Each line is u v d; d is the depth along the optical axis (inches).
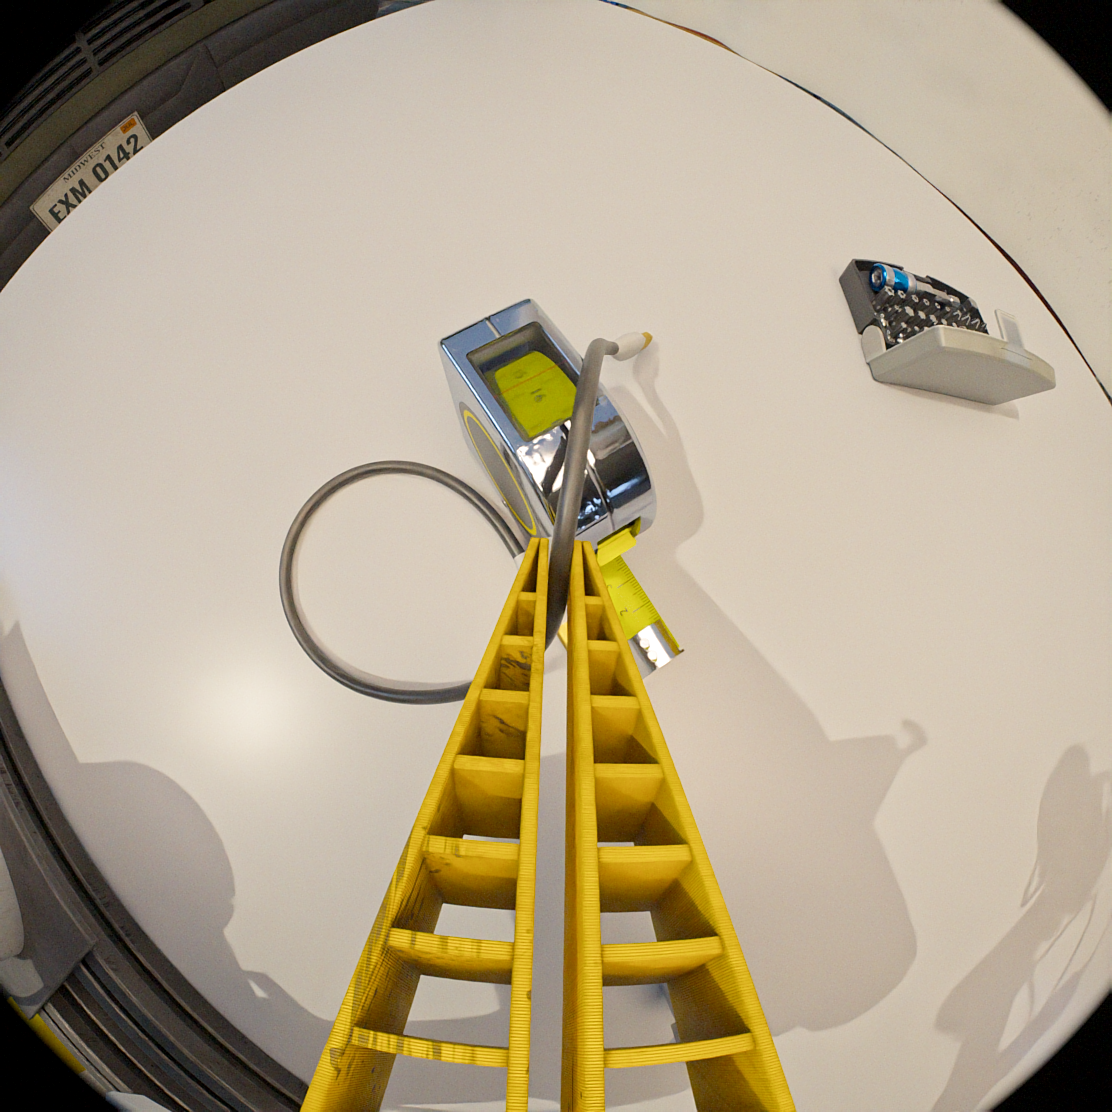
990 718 7.11
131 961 4.65
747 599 7.33
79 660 6.45
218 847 6.07
